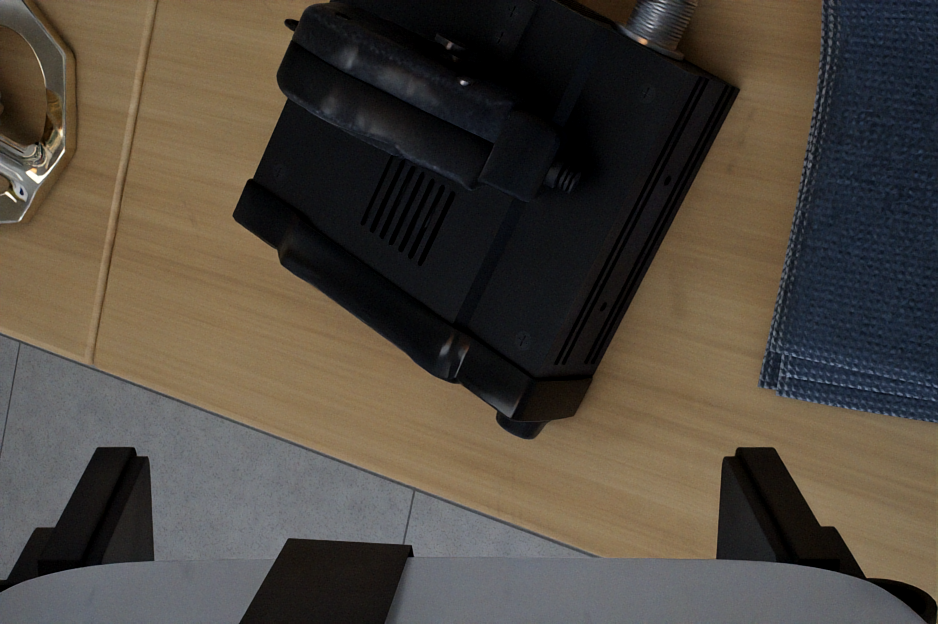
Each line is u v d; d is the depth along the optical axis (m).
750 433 0.439
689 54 0.452
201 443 1.750
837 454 0.426
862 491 0.422
